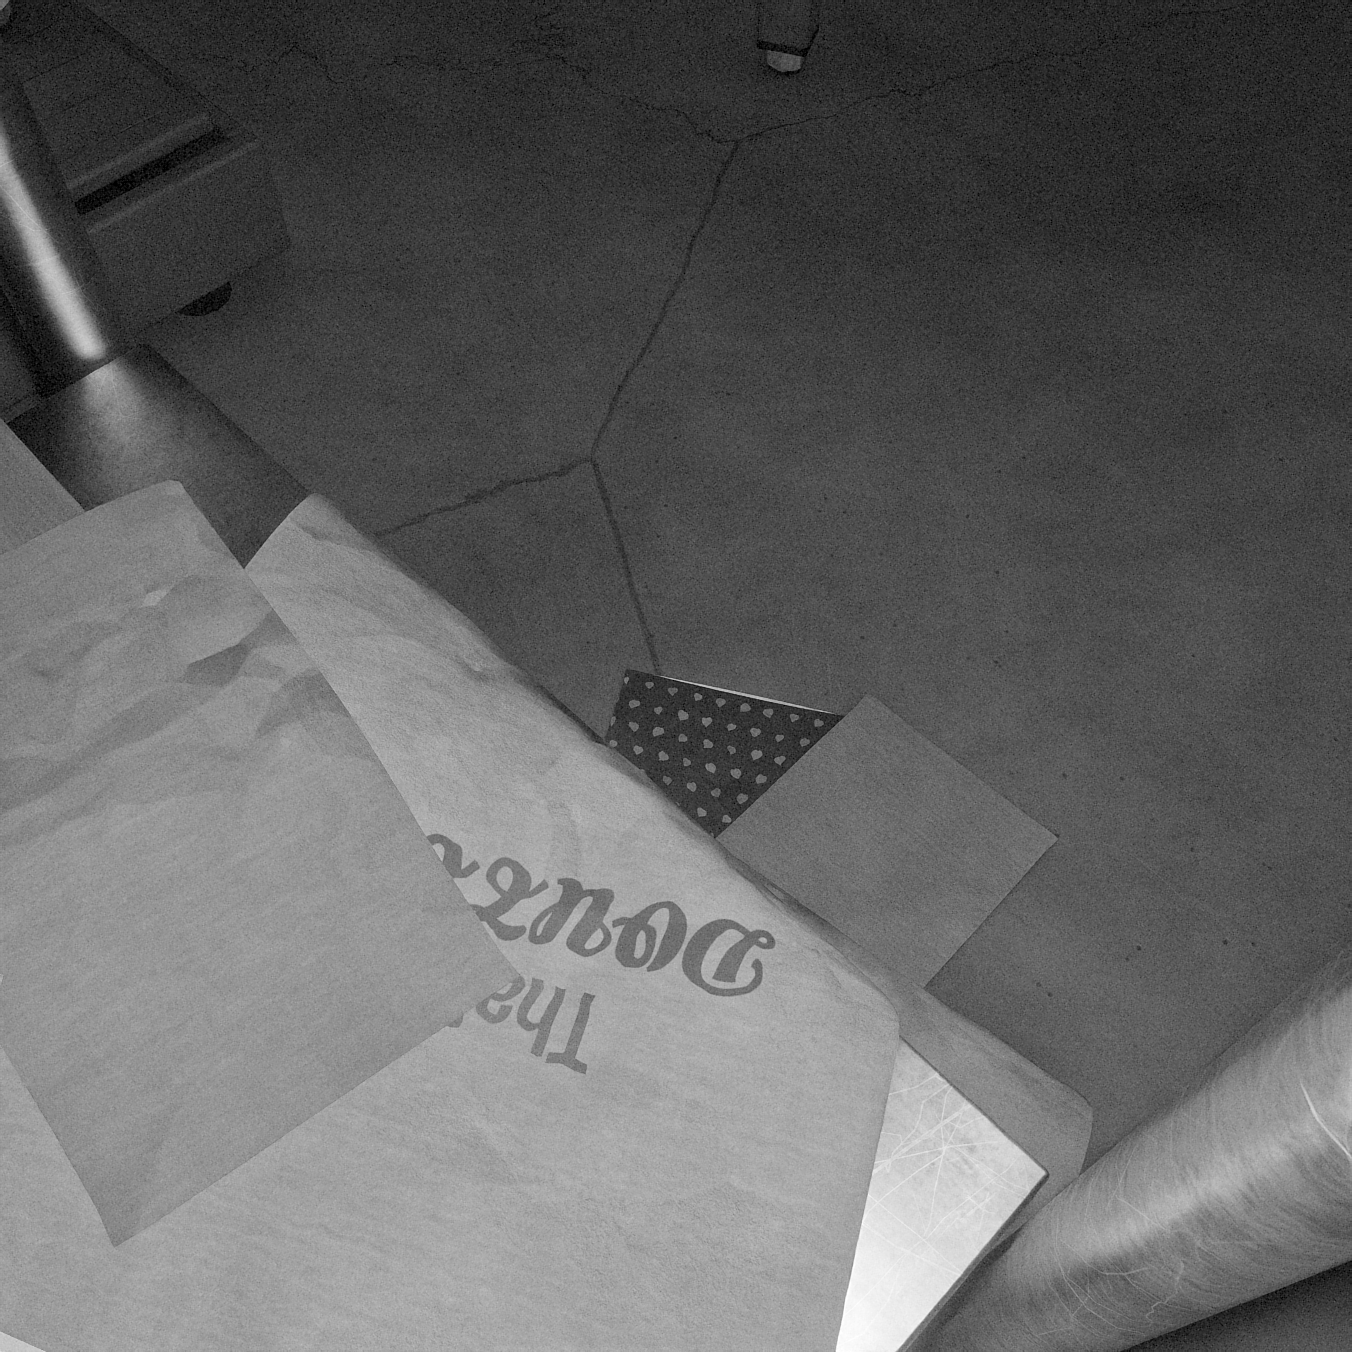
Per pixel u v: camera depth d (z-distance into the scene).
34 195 0.471
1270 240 0.957
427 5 1.117
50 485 0.456
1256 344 0.898
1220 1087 0.217
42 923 0.365
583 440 0.848
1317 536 0.807
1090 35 1.097
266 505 0.494
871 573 0.791
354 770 0.401
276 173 0.994
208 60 1.074
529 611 0.775
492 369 0.882
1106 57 1.080
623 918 0.403
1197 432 0.854
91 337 0.525
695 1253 0.352
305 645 0.427
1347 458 0.842
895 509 0.817
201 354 0.889
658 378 0.878
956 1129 0.371
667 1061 0.380
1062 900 0.677
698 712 0.736
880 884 0.680
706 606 0.777
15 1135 0.358
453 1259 0.351
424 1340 0.340
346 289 0.924
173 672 0.409
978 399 0.869
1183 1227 0.237
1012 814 0.702
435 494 0.823
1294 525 0.812
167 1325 0.342
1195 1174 0.226
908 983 0.628
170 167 0.935
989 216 0.969
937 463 0.838
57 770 0.389
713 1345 0.340
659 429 0.853
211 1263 0.350
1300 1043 0.188
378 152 1.008
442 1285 0.347
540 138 1.017
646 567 0.792
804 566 0.793
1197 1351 0.564
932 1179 0.364
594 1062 0.380
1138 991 0.651
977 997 0.649
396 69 1.067
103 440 0.511
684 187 0.986
